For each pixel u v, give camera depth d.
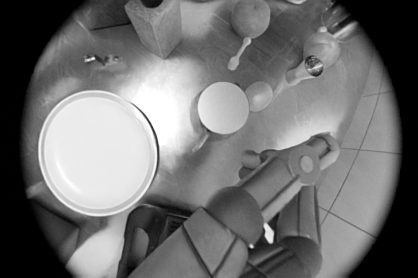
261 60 0.381
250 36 0.338
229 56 0.371
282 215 0.082
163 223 0.339
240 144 0.385
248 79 0.379
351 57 0.412
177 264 0.051
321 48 0.324
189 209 0.378
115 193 0.347
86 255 0.353
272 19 0.379
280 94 0.390
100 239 0.356
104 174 0.344
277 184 0.073
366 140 0.451
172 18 0.257
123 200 0.338
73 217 0.346
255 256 0.059
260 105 0.335
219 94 0.248
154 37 0.265
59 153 0.329
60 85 0.328
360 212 0.368
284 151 0.082
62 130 0.326
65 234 0.298
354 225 0.366
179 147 0.368
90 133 0.336
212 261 0.051
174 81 0.360
